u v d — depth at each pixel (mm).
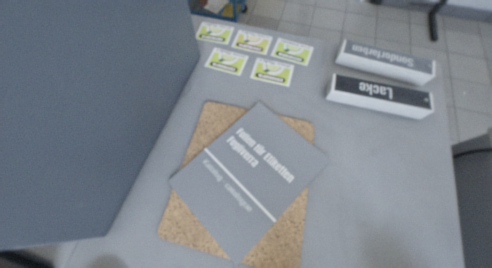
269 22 1840
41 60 178
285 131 408
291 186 363
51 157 211
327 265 319
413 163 382
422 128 412
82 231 282
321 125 421
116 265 327
